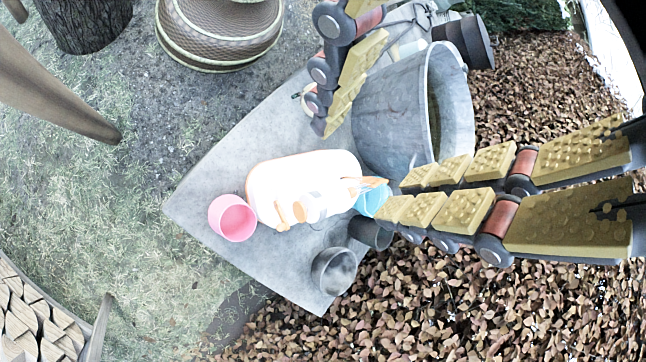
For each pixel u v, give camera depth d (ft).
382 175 1.888
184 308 2.783
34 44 0.798
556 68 2.020
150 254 2.434
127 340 2.275
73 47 1.180
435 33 2.321
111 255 2.121
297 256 1.626
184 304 2.778
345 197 1.005
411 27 1.925
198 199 1.162
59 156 1.545
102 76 1.664
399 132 1.299
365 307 2.360
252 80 2.804
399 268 2.963
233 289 3.203
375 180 1.292
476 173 0.220
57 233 1.628
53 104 0.507
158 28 1.679
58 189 1.586
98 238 2.000
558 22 1.813
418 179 0.365
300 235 1.608
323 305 1.896
